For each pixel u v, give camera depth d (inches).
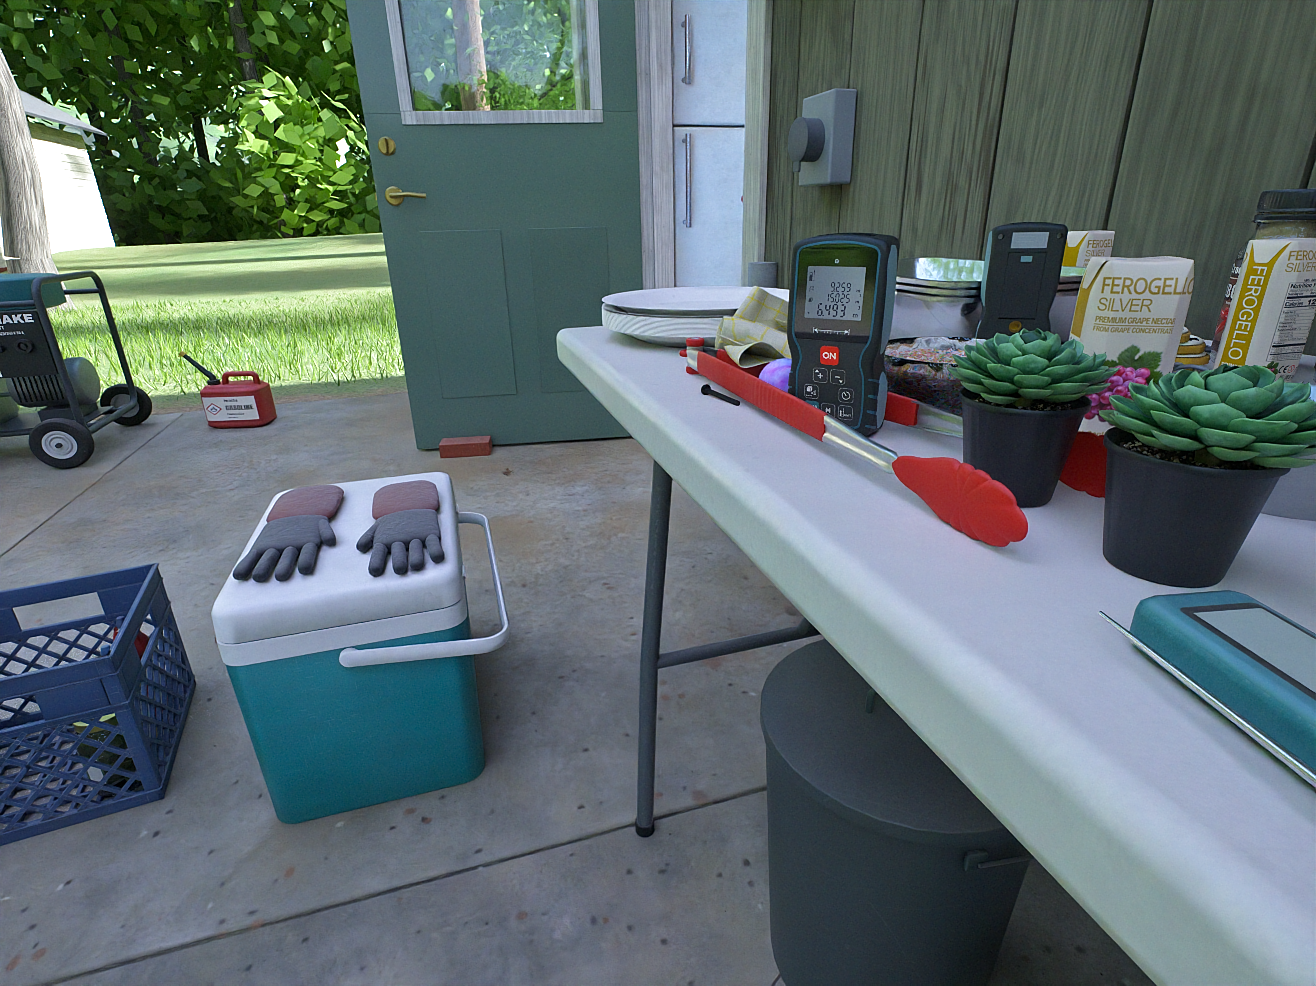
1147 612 7.99
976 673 8.14
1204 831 5.92
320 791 41.60
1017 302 22.41
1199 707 7.35
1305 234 20.58
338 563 40.93
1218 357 20.75
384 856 39.69
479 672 55.67
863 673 10.28
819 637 59.13
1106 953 33.57
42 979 33.65
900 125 45.85
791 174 60.22
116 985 33.26
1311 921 5.17
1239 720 6.58
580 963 33.72
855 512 12.33
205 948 34.87
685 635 59.89
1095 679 7.82
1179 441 8.68
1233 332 20.24
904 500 12.79
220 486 97.16
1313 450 8.39
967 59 39.64
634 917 35.87
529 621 62.57
